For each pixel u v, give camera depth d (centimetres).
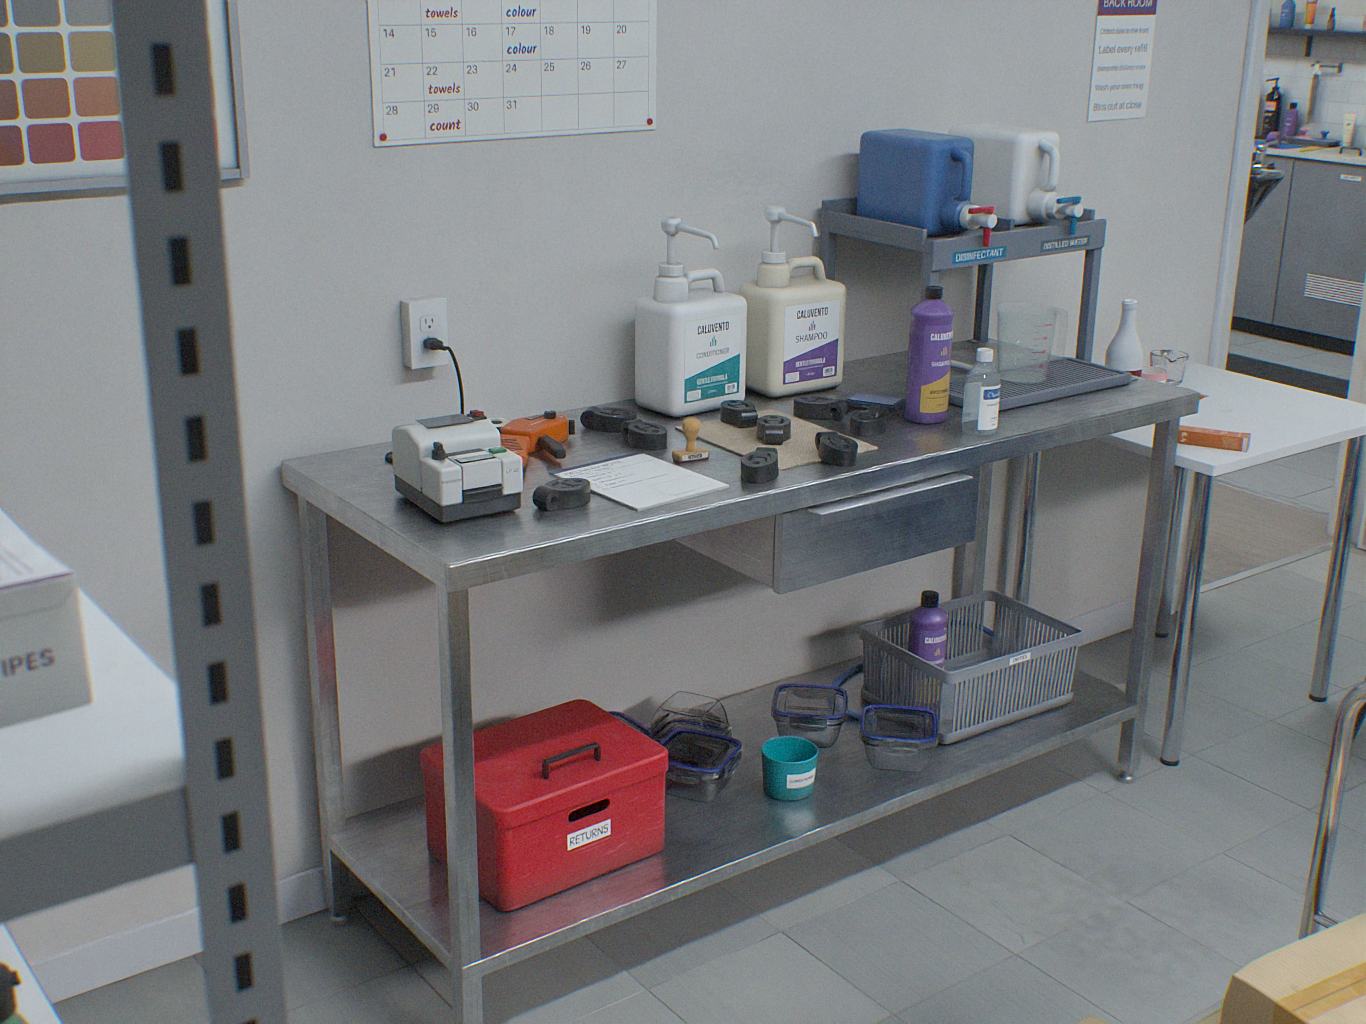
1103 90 376.3
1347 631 440.7
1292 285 762.1
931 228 317.1
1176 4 384.0
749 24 311.3
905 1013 278.8
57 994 277.8
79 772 73.6
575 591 323.3
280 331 270.8
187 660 71.0
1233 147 411.9
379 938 297.6
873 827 338.0
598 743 279.1
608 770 276.8
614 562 327.2
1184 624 354.5
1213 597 462.9
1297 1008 192.1
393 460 257.0
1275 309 771.8
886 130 327.9
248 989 77.5
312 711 294.3
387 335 282.9
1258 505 541.8
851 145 335.1
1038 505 403.8
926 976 288.9
